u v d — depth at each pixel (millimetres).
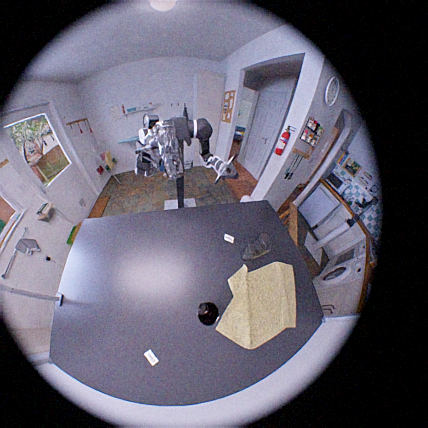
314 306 167
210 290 329
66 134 929
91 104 1172
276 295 265
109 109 1396
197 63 1007
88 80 800
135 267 388
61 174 1018
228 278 350
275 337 166
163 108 1662
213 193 1887
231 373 126
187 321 264
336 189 663
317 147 501
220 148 2006
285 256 362
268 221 508
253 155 2187
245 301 271
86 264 372
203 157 598
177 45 611
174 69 1084
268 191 1020
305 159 646
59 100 573
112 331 219
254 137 1960
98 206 1775
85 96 999
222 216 546
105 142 1899
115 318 252
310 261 862
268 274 327
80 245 434
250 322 222
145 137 318
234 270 367
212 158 484
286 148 628
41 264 549
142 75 1081
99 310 258
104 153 1906
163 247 447
